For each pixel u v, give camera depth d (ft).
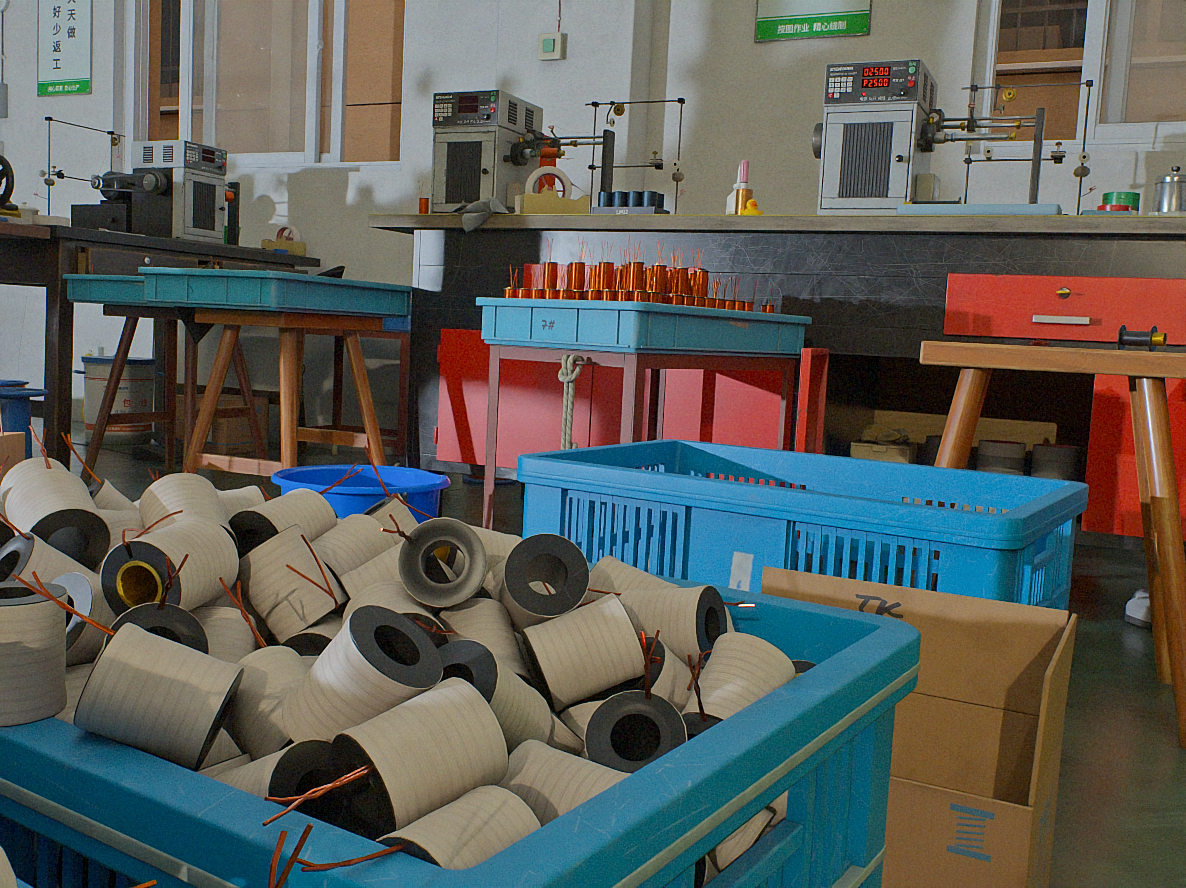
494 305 6.357
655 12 12.345
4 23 16.606
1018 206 6.981
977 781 3.123
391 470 6.124
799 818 1.739
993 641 3.089
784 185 11.865
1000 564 3.595
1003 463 8.101
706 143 12.195
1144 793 4.336
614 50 12.014
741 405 7.893
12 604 1.353
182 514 1.861
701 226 7.823
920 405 9.565
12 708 1.364
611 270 6.233
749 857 1.605
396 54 20.284
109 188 12.432
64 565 1.750
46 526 1.800
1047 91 15.806
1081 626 6.990
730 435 7.941
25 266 11.005
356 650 1.284
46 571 1.717
